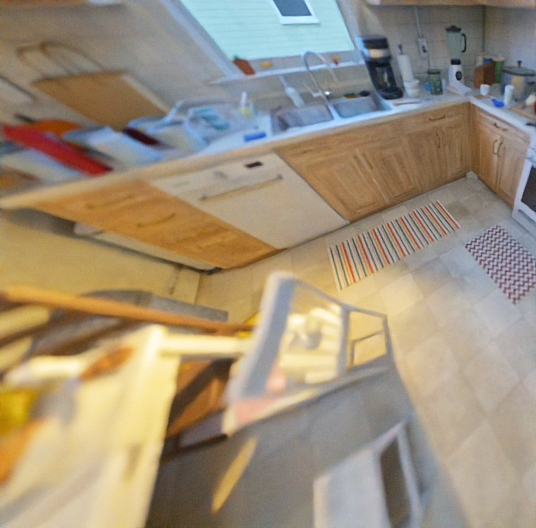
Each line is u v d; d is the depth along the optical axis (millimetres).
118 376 531
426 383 1106
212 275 1507
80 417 462
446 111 1574
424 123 1536
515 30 1519
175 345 646
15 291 494
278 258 1611
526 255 1656
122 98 914
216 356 759
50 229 995
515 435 980
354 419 1009
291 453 932
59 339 766
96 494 407
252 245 1416
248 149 1029
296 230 1514
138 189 931
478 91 1637
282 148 1133
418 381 1111
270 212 1319
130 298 950
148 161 892
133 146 856
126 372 537
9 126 674
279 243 1506
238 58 1109
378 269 1553
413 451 941
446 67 1792
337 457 926
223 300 1387
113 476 430
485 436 976
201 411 698
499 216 1952
